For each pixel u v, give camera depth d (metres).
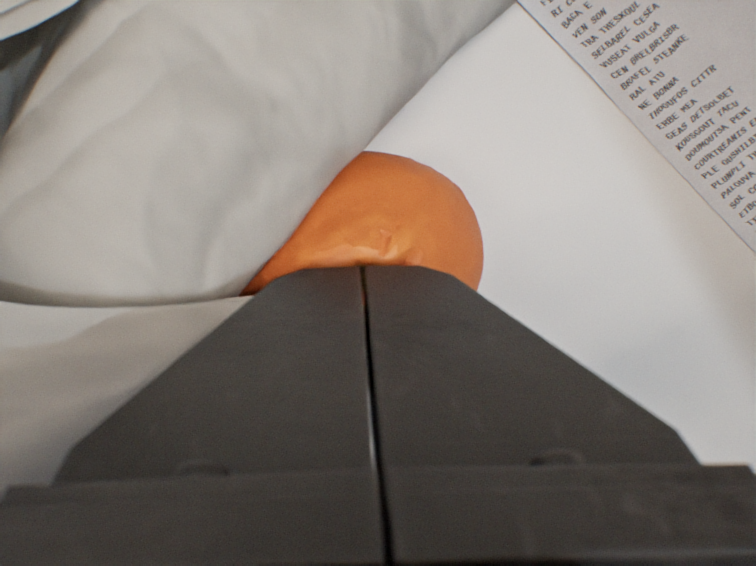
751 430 0.220
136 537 0.064
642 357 0.213
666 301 0.211
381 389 0.098
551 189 0.203
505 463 0.083
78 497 0.069
